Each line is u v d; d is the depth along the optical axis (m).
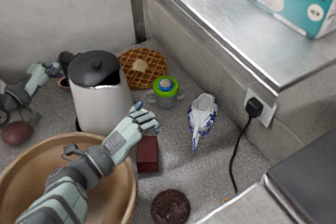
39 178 0.714
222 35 0.350
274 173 0.301
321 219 0.274
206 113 0.766
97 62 0.684
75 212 0.436
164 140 0.844
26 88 0.778
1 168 0.799
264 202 0.294
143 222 0.711
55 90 0.959
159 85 0.851
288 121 0.672
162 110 0.908
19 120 0.891
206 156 0.813
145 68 0.991
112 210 0.698
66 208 0.413
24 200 0.683
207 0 0.392
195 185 0.764
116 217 0.667
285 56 0.328
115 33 1.045
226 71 0.800
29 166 0.695
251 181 0.770
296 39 0.344
